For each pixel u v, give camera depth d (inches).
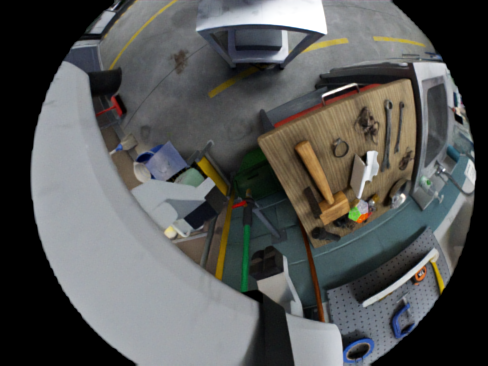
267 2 6.82
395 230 14.23
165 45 26.57
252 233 33.19
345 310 9.89
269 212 36.06
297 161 12.90
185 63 31.77
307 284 17.41
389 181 14.04
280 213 33.83
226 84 36.68
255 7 7.38
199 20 8.07
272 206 37.24
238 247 31.58
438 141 9.93
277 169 13.39
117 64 25.07
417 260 7.06
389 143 10.85
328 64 31.19
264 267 2.62
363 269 13.84
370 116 9.77
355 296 10.78
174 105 39.32
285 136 11.67
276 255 2.82
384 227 16.26
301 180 14.02
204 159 40.58
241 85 36.96
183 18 21.09
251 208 20.42
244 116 42.26
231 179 49.54
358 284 12.00
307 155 11.40
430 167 11.24
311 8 6.67
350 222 17.93
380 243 14.96
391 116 9.43
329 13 18.65
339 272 16.07
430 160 11.00
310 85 35.96
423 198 12.18
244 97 39.01
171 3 14.61
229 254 30.98
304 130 11.31
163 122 42.23
